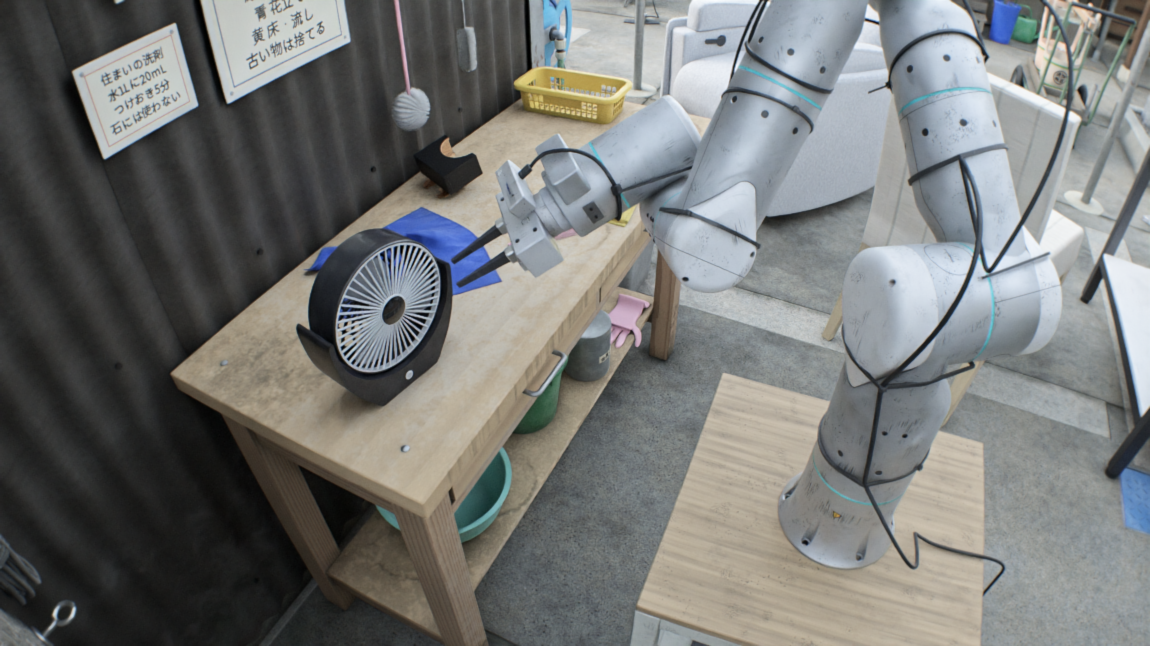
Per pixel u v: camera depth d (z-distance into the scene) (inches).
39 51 25.20
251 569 50.20
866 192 111.50
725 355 81.69
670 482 67.93
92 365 33.57
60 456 32.28
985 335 22.65
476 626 47.83
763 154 27.44
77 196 29.81
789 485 35.09
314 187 45.63
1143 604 53.74
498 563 61.18
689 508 34.76
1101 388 76.12
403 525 37.56
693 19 102.43
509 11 61.92
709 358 81.32
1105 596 54.96
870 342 24.09
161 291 36.83
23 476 30.50
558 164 31.49
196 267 38.88
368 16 44.98
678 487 67.46
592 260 46.11
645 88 143.52
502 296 43.27
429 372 38.22
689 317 86.97
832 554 31.64
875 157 101.05
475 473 40.25
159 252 35.56
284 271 46.05
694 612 30.39
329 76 43.87
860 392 26.21
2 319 27.75
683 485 35.86
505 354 39.29
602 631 56.15
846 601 30.44
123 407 36.15
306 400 36.57
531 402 45.43
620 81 63.83
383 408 36.17
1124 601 54.27
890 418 25.60
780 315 87.20
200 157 36.68
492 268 33.82
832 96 88.72
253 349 39.68
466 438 34.65
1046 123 49.78
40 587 32.19
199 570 44.71
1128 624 52.43
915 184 25.49
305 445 34.21
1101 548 59.03
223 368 38.44
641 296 78.92
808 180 97.01
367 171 50.44
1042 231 56.26
